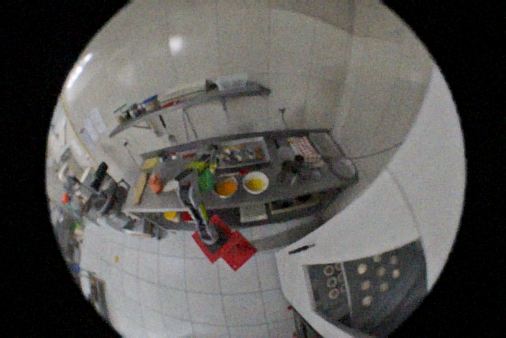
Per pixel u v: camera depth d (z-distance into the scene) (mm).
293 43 547
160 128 877
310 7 289
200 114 887
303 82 790
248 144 1107
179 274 1042
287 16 378
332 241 256
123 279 709
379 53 299
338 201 1186
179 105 564
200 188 826
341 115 960
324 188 811
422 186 55
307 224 1483
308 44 544
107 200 656
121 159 963
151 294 744
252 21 411
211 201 768
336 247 236
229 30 447
